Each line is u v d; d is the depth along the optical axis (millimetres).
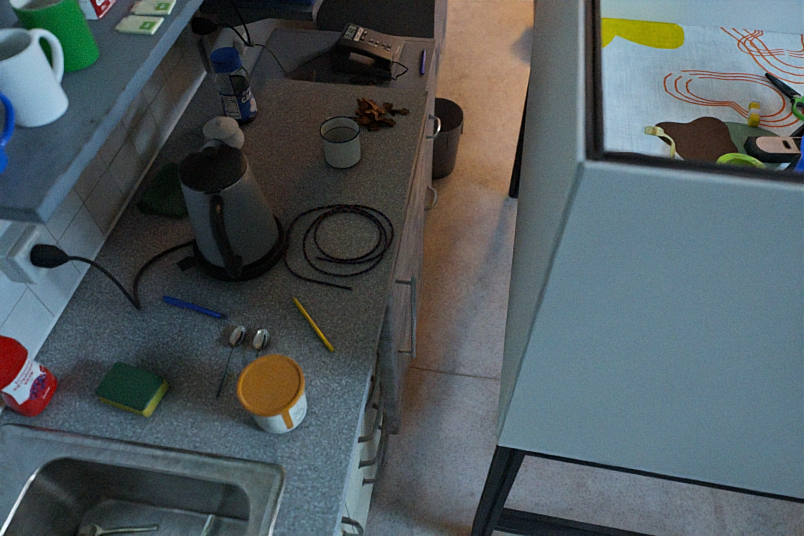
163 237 1205
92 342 1055
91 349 1046
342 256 1169
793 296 603
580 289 659
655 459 973
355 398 982
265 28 1949
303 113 1446
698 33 1825
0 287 948
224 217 1026
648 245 584
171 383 1004
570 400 867
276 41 1967
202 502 992
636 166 519
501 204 2487
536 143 1050
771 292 605
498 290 2216
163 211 1238
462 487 1774
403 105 1460
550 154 770
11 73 704
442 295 2205
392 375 1512
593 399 852
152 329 1070
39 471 915
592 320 701
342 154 1289
